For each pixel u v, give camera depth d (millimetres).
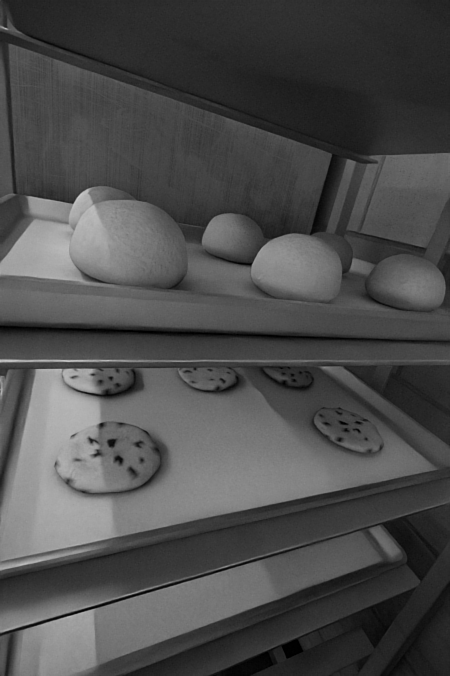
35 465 279
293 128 434
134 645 319
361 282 450
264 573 407
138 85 381
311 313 190
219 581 388
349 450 386
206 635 320
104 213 194
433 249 435
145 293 145
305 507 288
